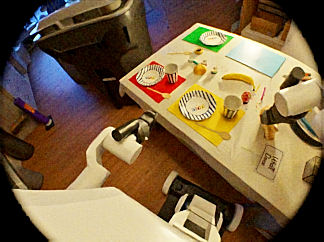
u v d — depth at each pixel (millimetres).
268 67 741
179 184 1003
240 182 535
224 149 579
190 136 638
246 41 883
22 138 1889
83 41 906
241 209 902
